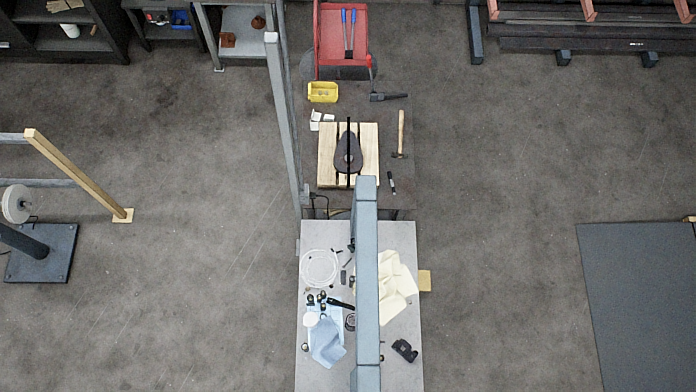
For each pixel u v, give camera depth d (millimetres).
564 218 3599
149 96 3914
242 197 3617
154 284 3377
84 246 3465
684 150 3817
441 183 3684
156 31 3947
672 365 3194
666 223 3528
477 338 3282
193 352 3221
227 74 4001
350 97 3216
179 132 3803
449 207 3615
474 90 3984
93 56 3878
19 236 3091
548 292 3401
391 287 2553
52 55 3871
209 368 3187
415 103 3931
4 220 3525
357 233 2044
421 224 3564
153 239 3492
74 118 3832
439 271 3442
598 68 4081
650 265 3432
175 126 3821
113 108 3870
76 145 3748
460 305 3359
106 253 3450
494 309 3353
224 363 3200
